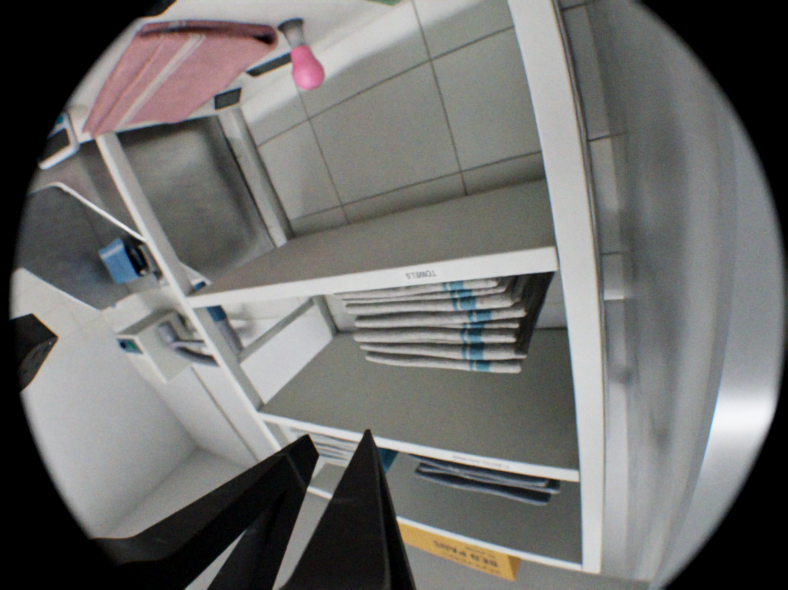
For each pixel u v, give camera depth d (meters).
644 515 0.240
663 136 0.120
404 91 0.598
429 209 0.635
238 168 0.879
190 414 2.286
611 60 0.256
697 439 0.098
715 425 0.090
